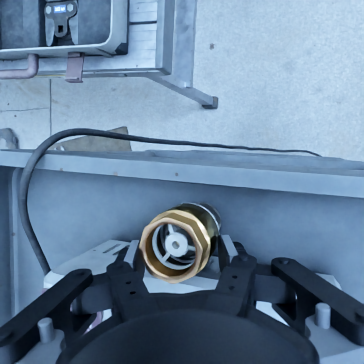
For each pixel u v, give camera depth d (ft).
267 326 0.345
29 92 4.146
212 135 3.429
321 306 0.370
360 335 0.333
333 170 0.697
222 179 0.656
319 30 2.985
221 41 3.286
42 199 0.998
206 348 0.192
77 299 0.487
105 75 2.112
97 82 3.807
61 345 0.374
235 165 0.697
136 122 3.701
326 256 0.745
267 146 3.257
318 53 3.010
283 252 0.776
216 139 3.419
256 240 0.794
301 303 0.426
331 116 3.035
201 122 3.451
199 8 3.320
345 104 2.985
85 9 1.815
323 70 3.012
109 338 0.224
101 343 0.224
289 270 0.466
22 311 0.399
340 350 0.331
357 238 0.719
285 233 0.769
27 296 1.066
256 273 0.498
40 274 1.036
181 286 0.678
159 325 0.218
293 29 3.056
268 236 0.783
